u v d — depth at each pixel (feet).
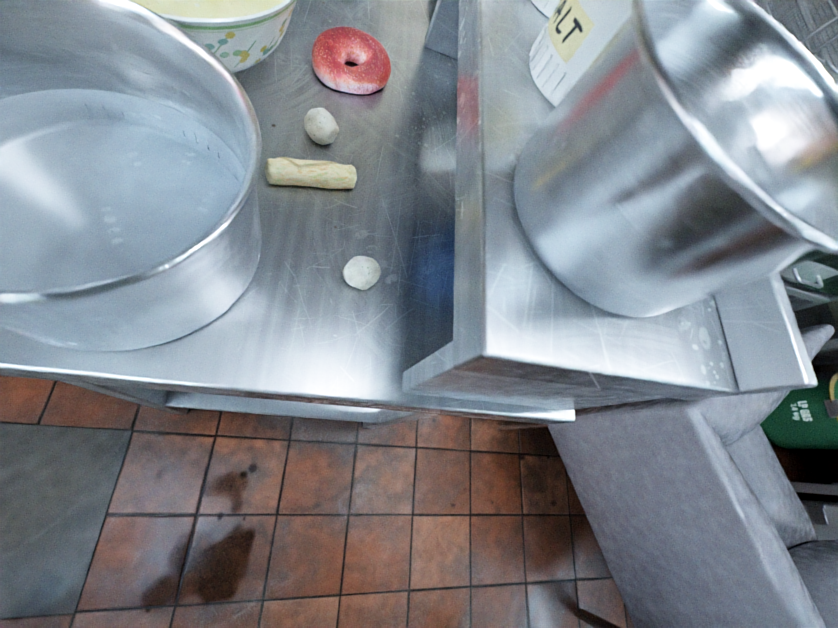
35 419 3.013
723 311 0.822
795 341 0.699
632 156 0.478
